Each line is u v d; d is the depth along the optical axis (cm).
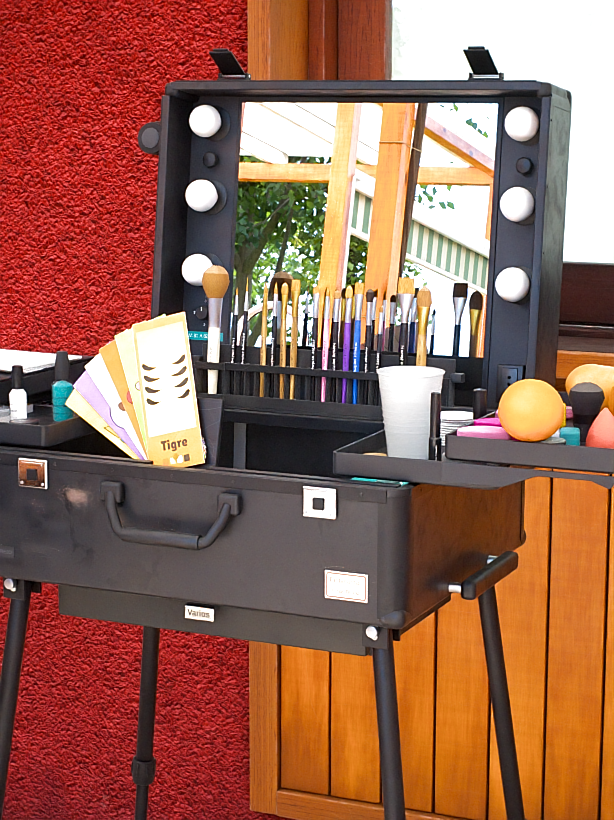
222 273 256.7
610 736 284.2
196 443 224.1
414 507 206.8
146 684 270.1
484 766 293.7
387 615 206.4
